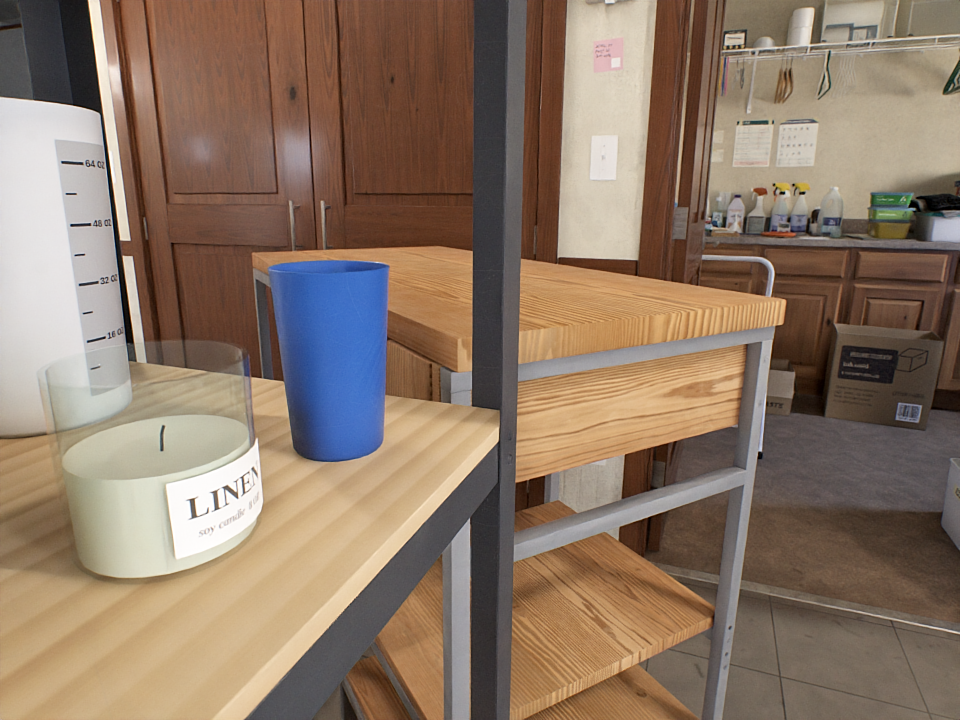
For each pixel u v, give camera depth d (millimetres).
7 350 400
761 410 858
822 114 3710
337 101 1859
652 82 1517
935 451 2796
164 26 2024
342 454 383
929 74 3480
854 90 3625
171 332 2328
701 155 1950
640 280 989
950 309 3186
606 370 724
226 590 257
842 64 3616
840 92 3652
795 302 3438
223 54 1968
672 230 1720
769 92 3783
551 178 1661
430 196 1833
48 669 213
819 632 1613
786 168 3845
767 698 1397
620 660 866
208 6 1947
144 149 2170
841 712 1358
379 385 390
